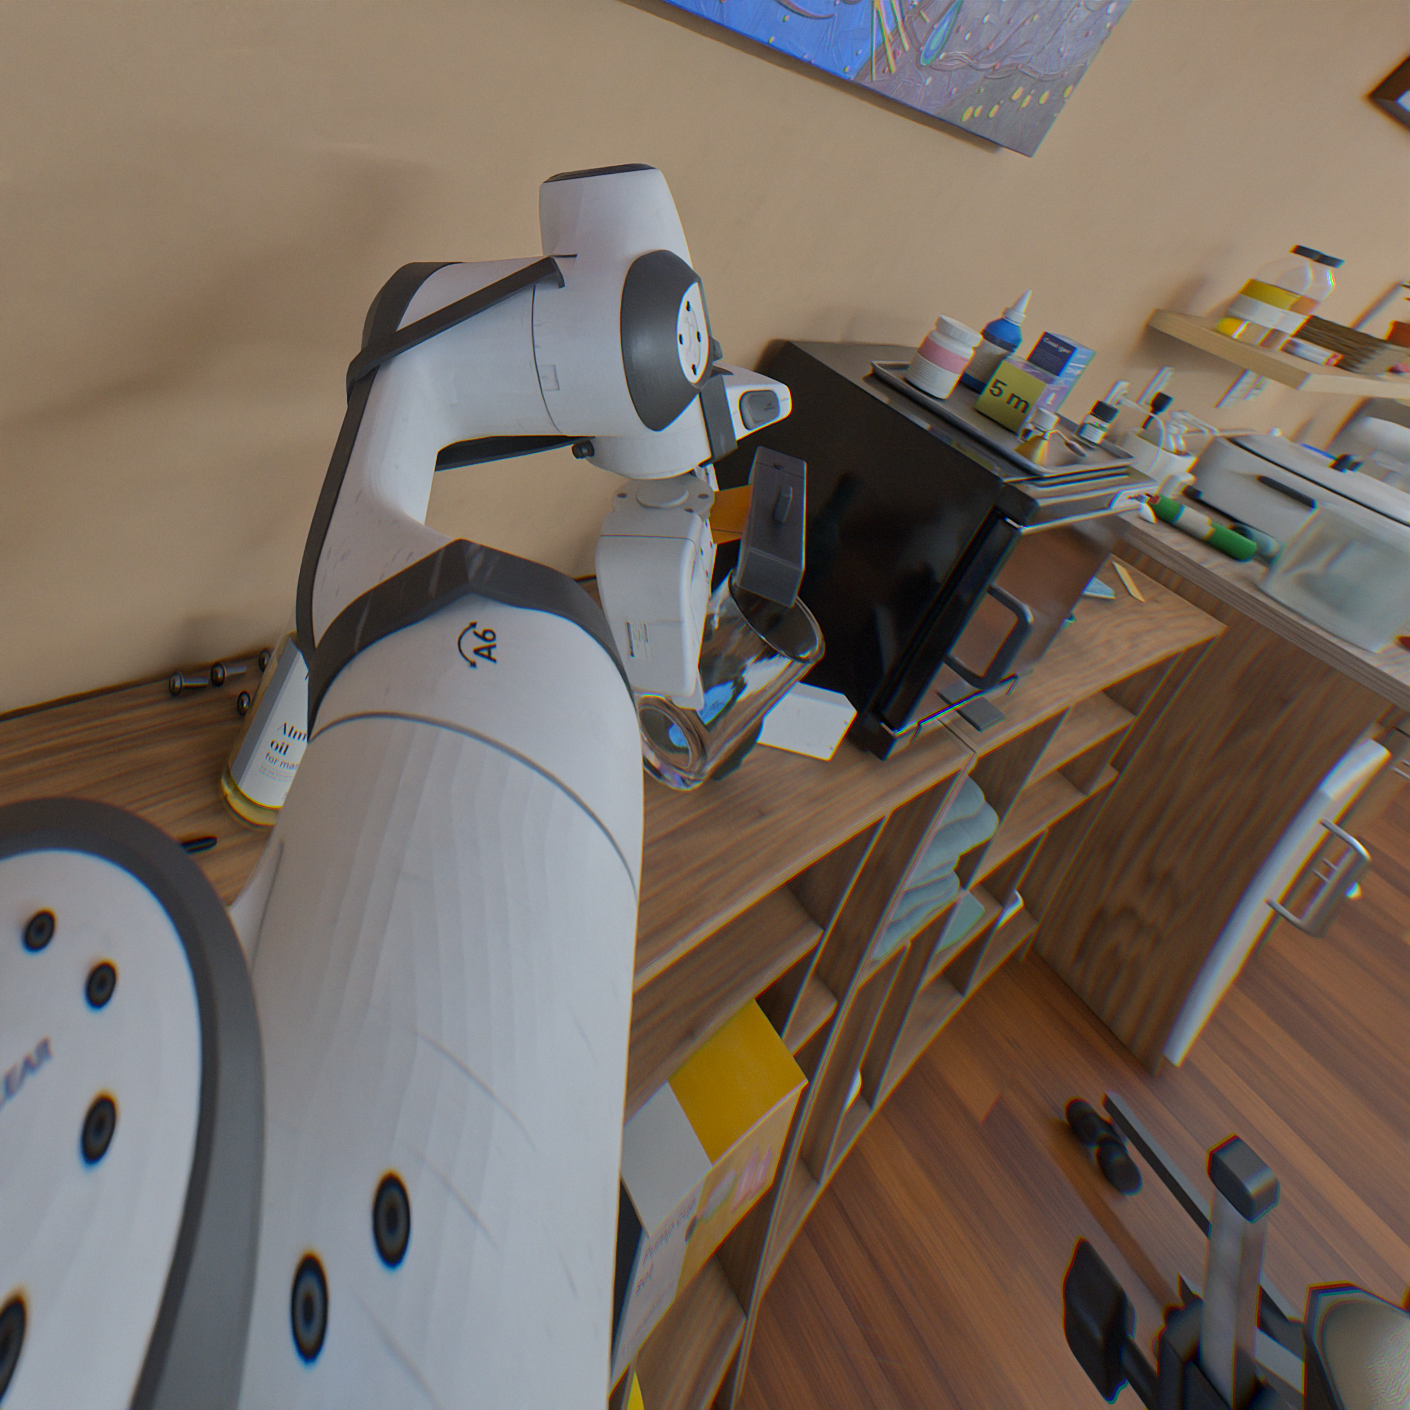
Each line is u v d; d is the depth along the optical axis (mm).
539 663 324
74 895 204
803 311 1310
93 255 649
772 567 555
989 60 1208
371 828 283
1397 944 3015
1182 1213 1993
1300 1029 2529
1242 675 2089
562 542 1197
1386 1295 2121
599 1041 270
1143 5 1504
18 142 586
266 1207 241
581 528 1210
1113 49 1519
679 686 548
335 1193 237
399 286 563
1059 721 1539
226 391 770
